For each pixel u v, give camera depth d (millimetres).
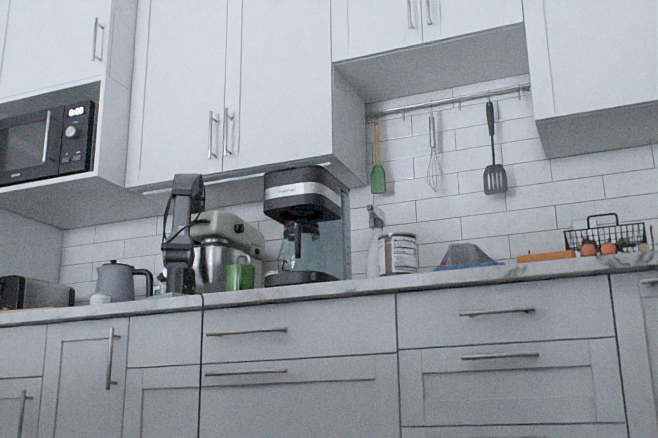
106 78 2498
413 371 1697
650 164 2192
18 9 2770
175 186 2178
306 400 1788
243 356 1874
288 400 1806
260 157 2337
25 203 2666
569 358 1575
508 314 1648
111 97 2512
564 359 1578
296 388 1806
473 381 1648
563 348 1585
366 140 2580
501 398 1608
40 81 2610
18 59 2697
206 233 2229
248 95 2429
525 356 1575
